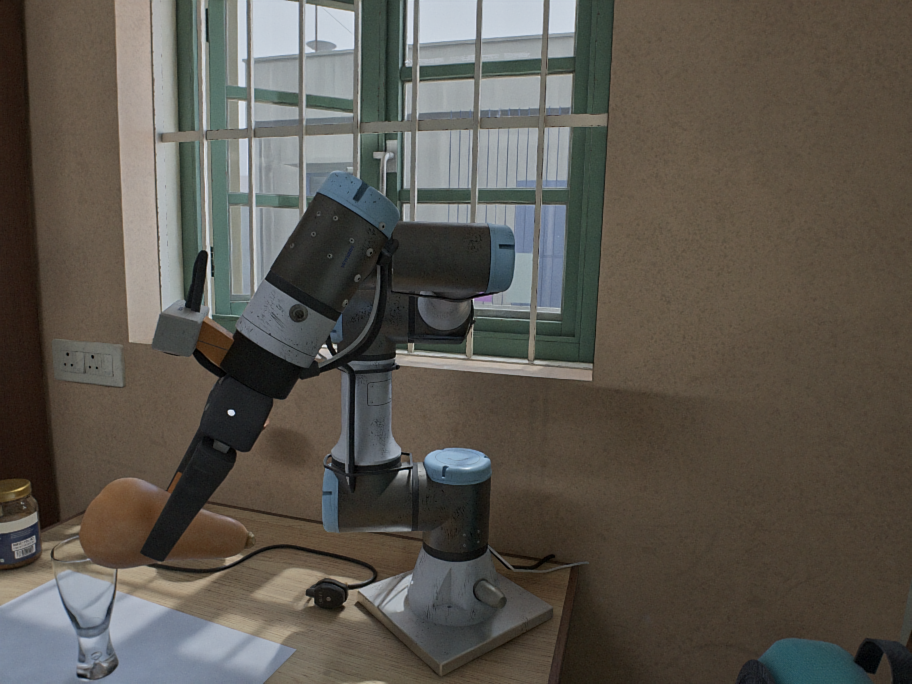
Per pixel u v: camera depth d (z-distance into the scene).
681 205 0.844
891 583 0.833
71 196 1.158
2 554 0.862
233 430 0.395
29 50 1.139
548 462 0.955
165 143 1.219
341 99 1.358
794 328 0.824
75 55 1.108
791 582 0.873
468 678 0.686
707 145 0.822
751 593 0.892
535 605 0.805
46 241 1.193
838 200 0.785
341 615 0.800
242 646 0.727
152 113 1.177
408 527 0.756
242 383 0.418
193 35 1.209
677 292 0.862
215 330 0.420
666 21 0.814
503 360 1.049
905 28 0.733
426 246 0.509
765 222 0.815
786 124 0.790
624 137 0.852
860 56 0.753
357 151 1.073
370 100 1.119
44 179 1.172
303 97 1.090
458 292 0.544
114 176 1.120
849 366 0.810
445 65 1.089
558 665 0.711
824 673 0.546
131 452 1.207
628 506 0.928
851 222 0.784
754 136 0.804
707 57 0.806
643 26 0.823
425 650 0.707
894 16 0.735
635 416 0.905
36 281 1.217
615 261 0.881
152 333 1.224
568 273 1.074
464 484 0.744
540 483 0.964
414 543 1.008
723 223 0.831
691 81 0.816
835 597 0.858
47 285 1.209
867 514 0.830
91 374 1.199
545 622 0.797
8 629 0.734
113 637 0.731
